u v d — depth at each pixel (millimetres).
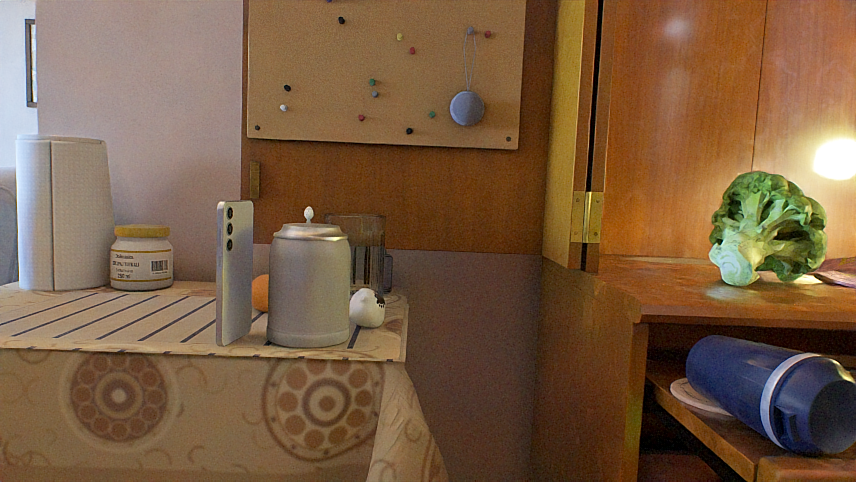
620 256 1019
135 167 1056
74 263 915
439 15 896
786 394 442
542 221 941
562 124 843
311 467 630
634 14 1013
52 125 1047
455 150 928
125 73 1041
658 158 1037
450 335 1096
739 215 795
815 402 429
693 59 1022
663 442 1084
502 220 940
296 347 641
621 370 638
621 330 643
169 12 1032
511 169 932
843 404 437
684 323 594
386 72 902
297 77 900
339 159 926
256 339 674
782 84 1029
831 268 870
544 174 934
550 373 958
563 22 861
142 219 1065
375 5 893
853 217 1054
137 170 1057
